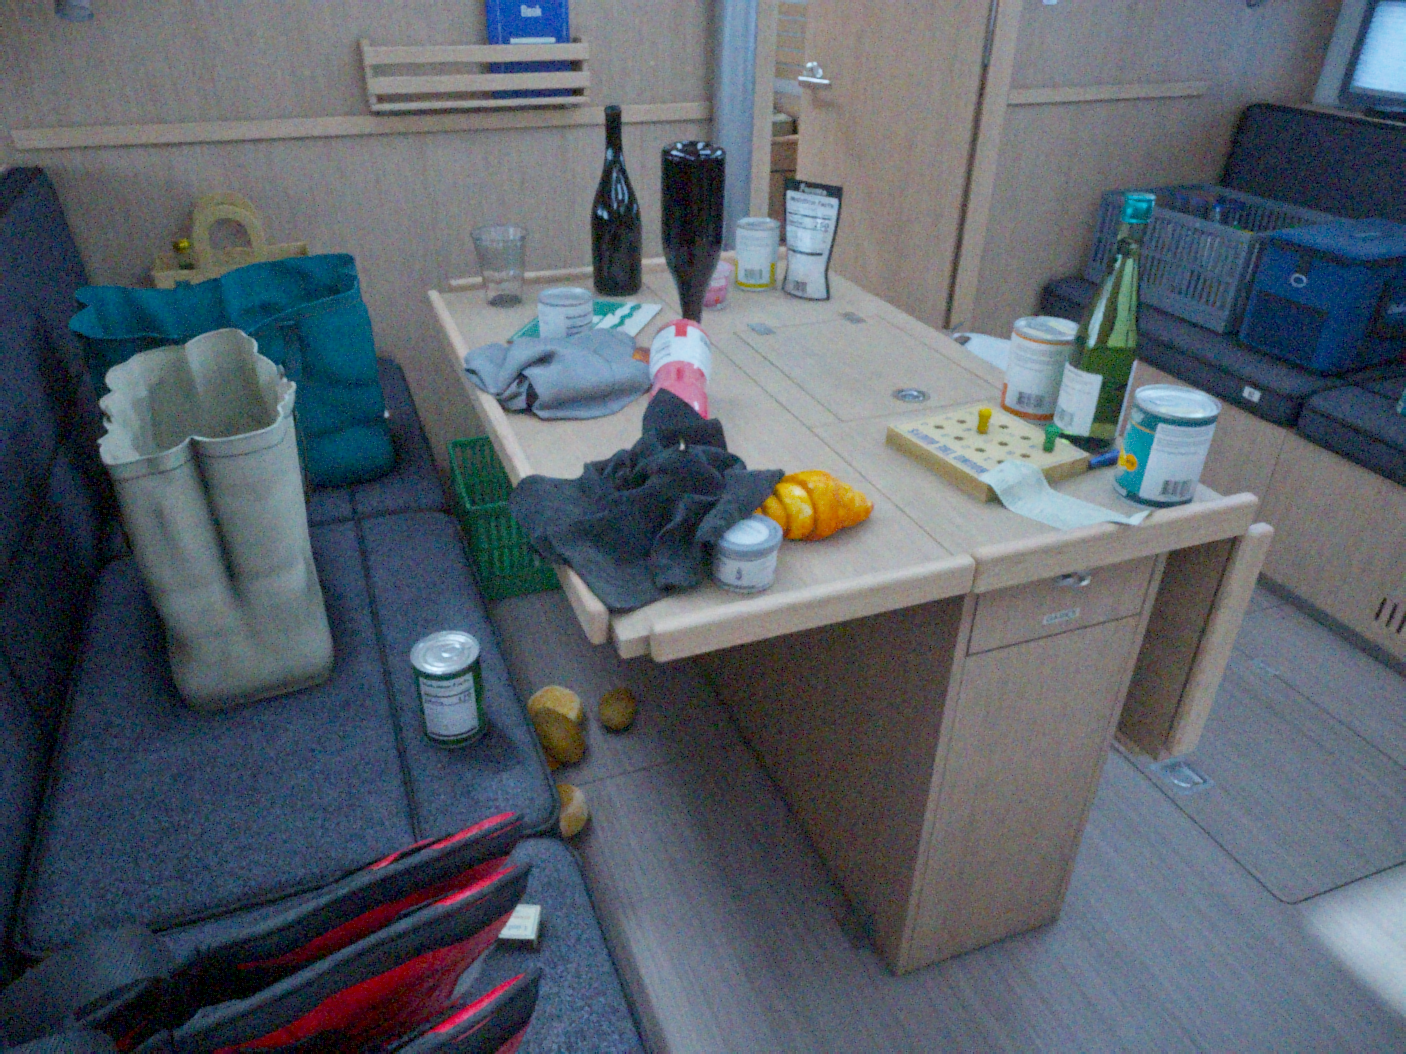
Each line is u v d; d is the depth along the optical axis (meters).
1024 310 2.839
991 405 1.292
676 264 1.379
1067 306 2.715
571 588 0.963
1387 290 2.096
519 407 1.304
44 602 1.272
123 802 1.067
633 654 0.907
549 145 2.165
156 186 1.943
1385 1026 1.366
